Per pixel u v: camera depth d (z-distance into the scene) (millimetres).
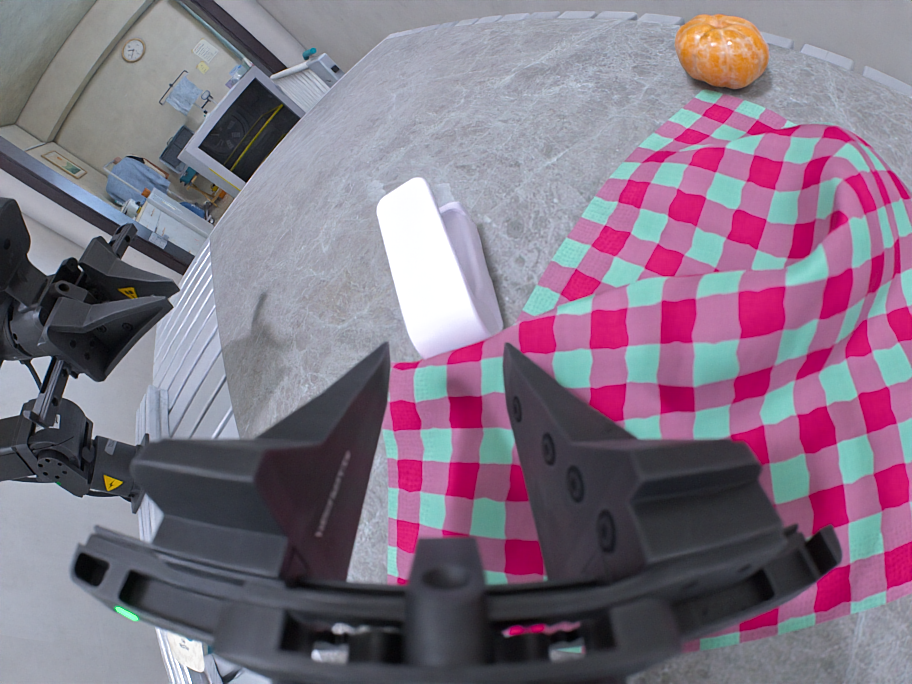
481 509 137
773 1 177
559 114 220
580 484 69
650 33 207
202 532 54
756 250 121
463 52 339
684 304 107
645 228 157
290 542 57
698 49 139
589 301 139
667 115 174
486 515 135
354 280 261
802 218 100
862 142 85
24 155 706
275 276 338
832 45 163
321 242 312
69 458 226
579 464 70
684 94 173
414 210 170
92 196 1028
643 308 124
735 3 213
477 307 158
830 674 54
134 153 3199
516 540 126
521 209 204
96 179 2820
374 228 274
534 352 145
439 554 50
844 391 90
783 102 135
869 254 71
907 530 57
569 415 83
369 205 292
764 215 118
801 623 70
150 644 376
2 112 1377
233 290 393
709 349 98
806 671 61
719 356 97
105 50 2107
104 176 3049
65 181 898
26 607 230
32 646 193
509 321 181
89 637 293
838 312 78
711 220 134
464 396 153
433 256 164
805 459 92
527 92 248
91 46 1940
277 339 291
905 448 68
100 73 2333
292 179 431
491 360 147
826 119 117
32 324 146
